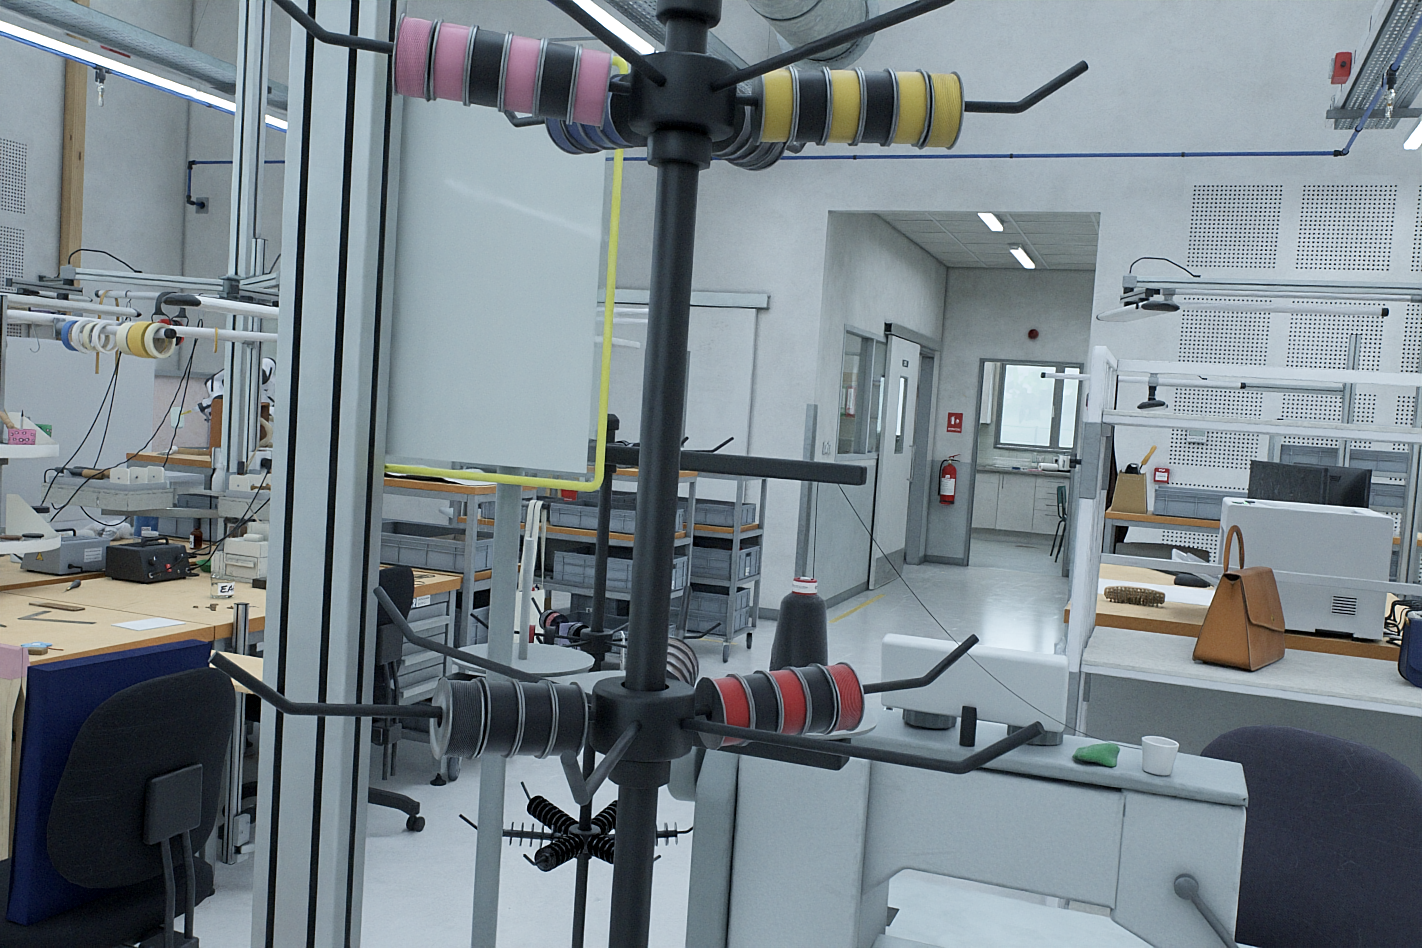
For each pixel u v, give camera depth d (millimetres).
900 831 1255
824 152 8276
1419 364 4304
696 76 396
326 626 976
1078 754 1204
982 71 7892
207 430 9124
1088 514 2752
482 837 1073
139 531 4771
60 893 2161
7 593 3601
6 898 2225
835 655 7429
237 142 4579
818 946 1265
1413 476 4276
